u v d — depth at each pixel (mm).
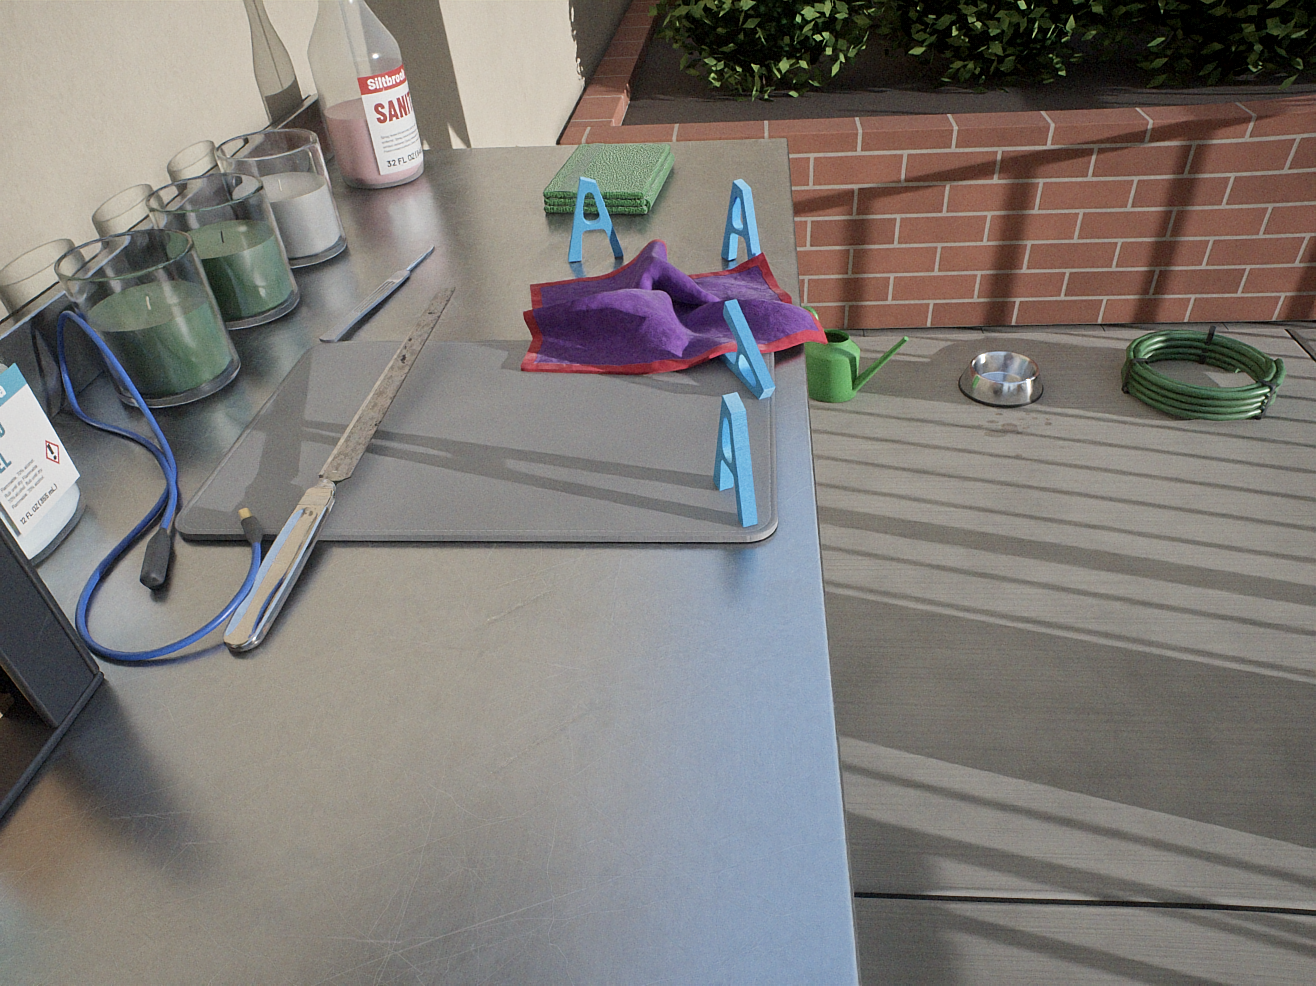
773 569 459
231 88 844
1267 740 1400
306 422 580
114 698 415
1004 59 2499
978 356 2221
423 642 432
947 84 2603
